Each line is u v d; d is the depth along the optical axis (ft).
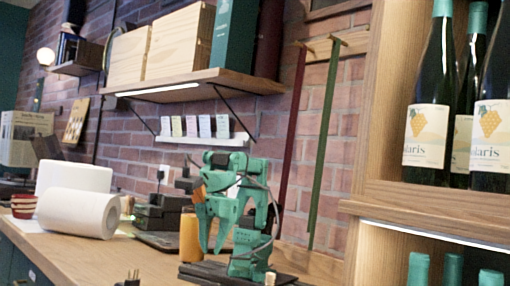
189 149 6.389
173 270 3.752
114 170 8.434
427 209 2.290
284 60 5.019
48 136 11.663
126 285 2.852
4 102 16.398
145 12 8.304
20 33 16.653
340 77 4.340
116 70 6.867
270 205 4.252
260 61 4.818
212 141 5.796
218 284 3.335
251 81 4.685
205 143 5.922
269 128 5.065
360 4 4.207
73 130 10.285
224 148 5.708
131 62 6.447
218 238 2.691
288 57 4.973
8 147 11.484
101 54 9.589
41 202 4.653
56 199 4.662
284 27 5.108
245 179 3.231
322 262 4.145
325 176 4.317
